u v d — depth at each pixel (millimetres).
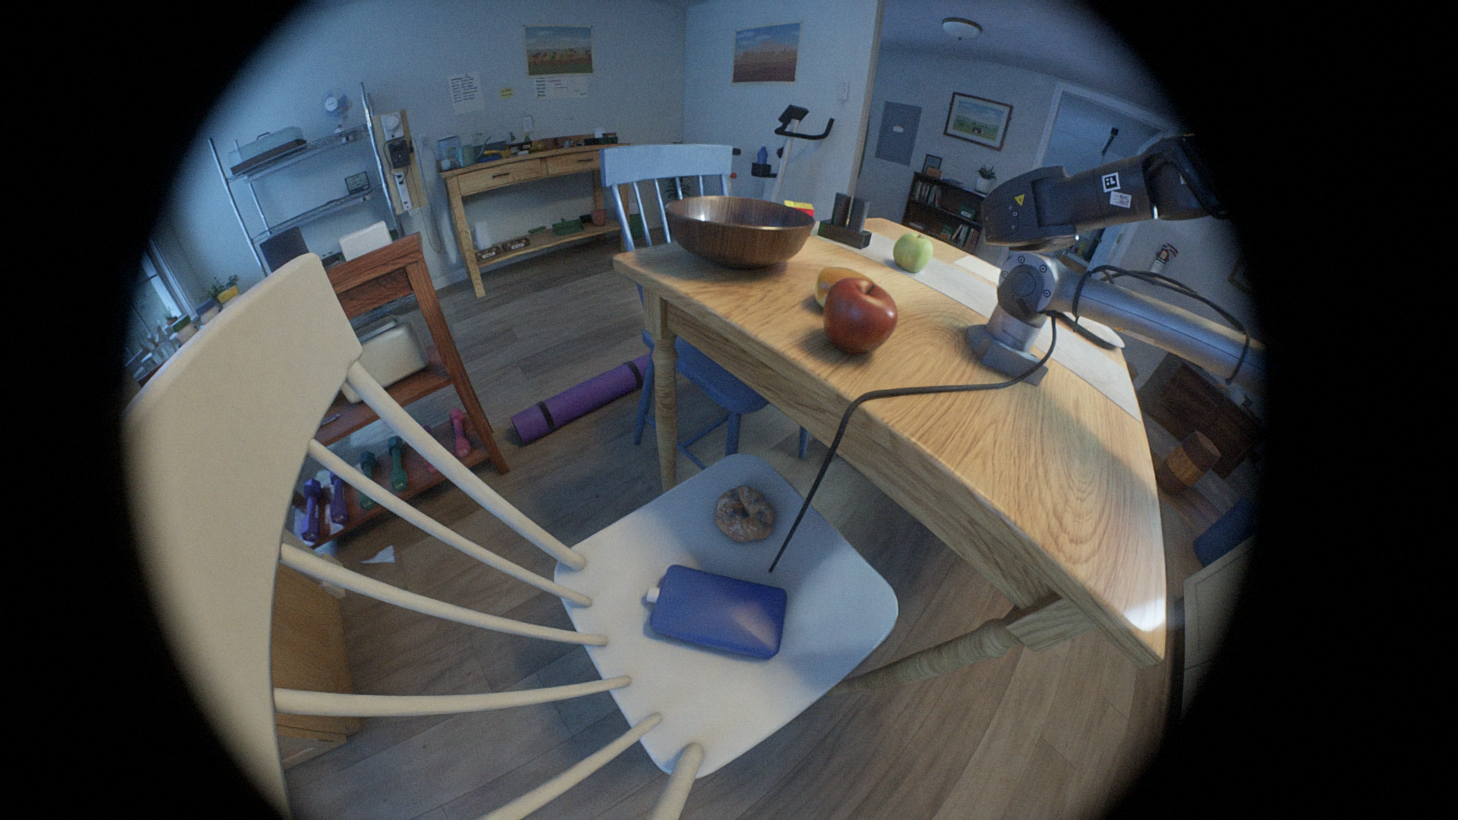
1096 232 2209
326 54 834
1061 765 407
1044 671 606
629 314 1883
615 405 1361
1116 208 173
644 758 565
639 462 1169
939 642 730
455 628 727
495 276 2363
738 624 384
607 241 2882
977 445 242
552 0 1399
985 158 2128
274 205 1127
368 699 92
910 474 305
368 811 342
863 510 1050
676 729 318
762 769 550
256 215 1067
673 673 367
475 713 585
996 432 253
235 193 898
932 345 351
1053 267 245
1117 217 178
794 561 479
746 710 335
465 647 696
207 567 52
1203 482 1022
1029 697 567
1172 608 599
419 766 461
